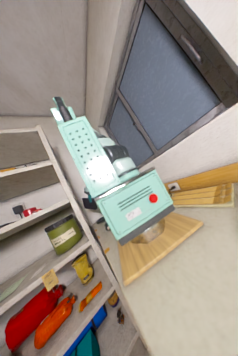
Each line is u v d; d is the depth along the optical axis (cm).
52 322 41.1
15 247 62.0
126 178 31.0
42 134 59.1
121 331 51.2
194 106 42.5
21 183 57.6
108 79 68.5
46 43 60.1
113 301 64.4
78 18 57.2
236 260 13.9
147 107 61.7
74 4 52.2
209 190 36.6
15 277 52.9
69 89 91.7
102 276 60.4
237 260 13.9
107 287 51.1
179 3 32.0
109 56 57.6
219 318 10.0
